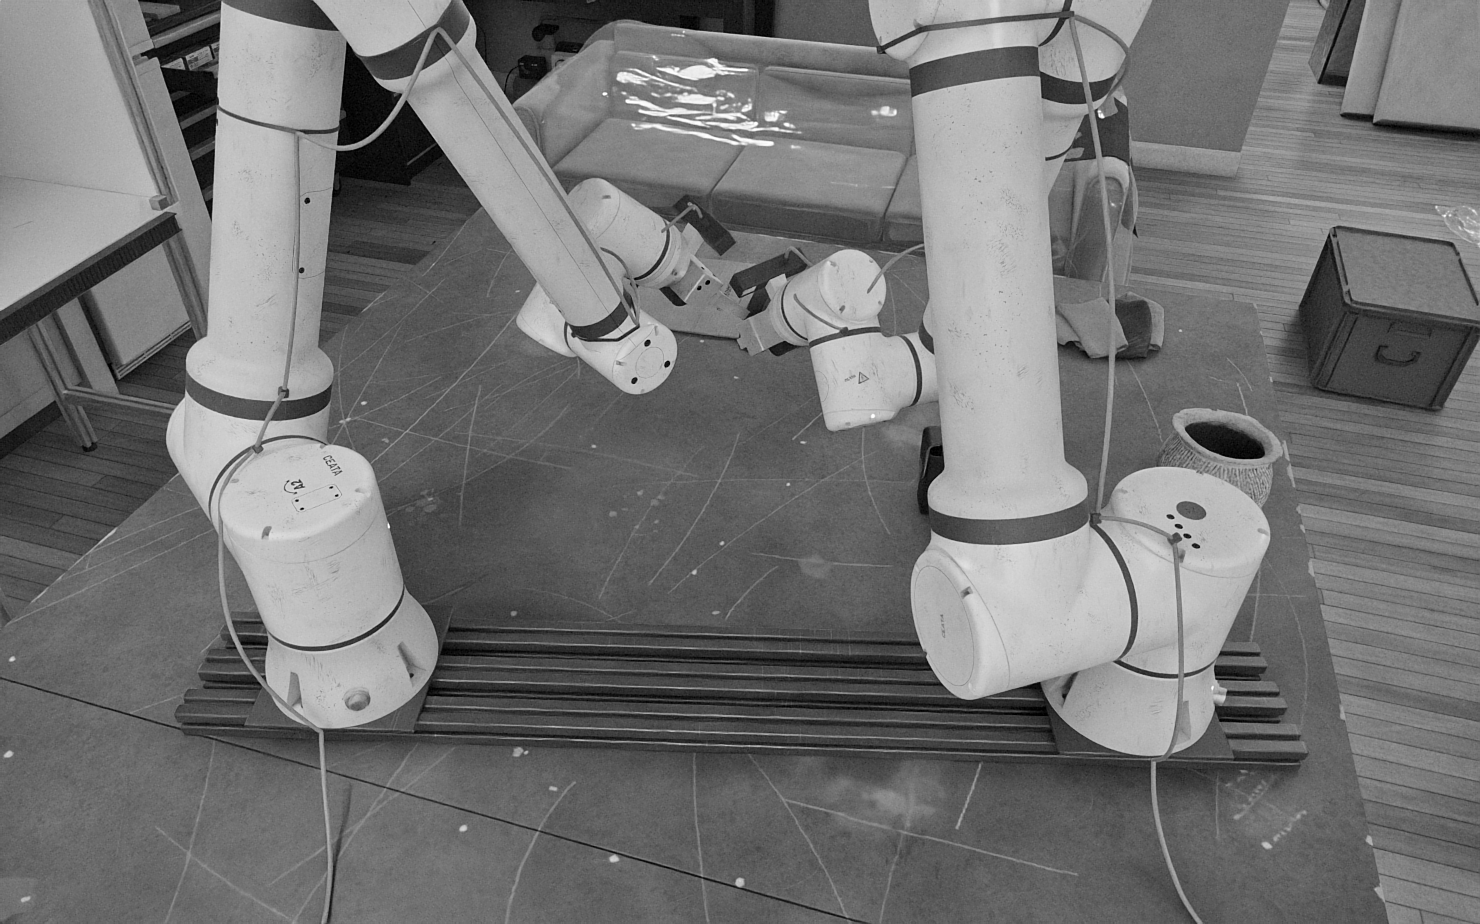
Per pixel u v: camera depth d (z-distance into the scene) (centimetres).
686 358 189.6
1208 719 117.7
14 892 107.5
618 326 128.3
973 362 96.7
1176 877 108.6
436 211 438.0
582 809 115.9
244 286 109.8
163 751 121.4
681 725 120.1
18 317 204.5
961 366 97.6
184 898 107.2
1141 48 452.7
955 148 92.4
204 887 108.2
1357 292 324.1
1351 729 231.1
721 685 124.8
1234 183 468.0
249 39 99.0
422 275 213.6
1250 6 431.5
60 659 132.2
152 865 110.1
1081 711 117.7
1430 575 269.9
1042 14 90.3
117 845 111.9
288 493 107.7
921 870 110.5
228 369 113.3
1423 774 222.0
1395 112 514.6
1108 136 334.1
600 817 115.1
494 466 164.1
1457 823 212.7
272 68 100.2
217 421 114.8
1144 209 445.5
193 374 114.1
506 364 187.5
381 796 116.9
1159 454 154.2
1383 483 299.7
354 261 401.9
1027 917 106.5
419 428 171.9
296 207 105.4
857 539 151.4
